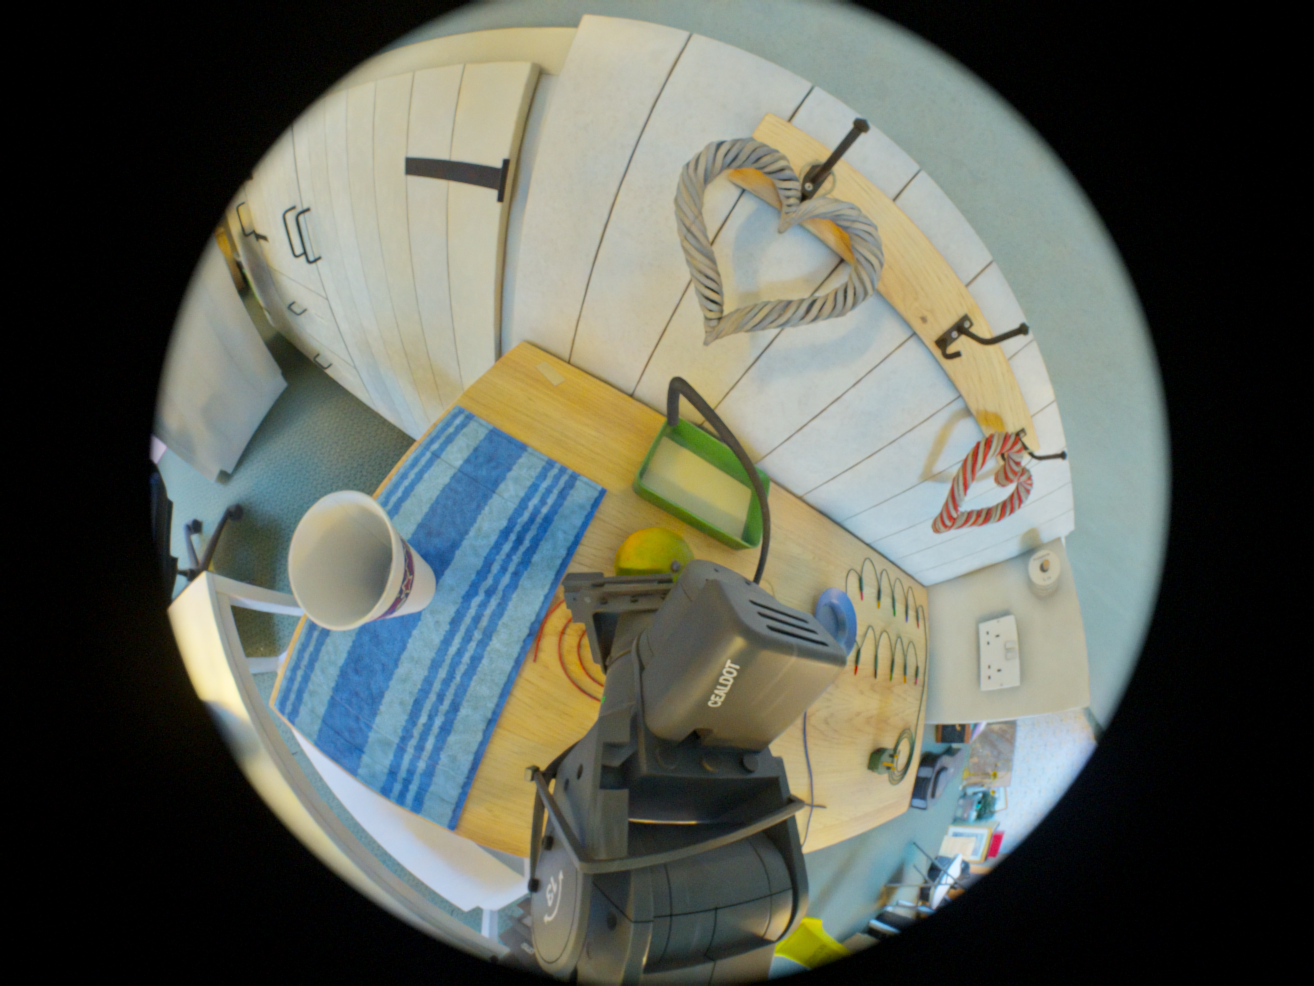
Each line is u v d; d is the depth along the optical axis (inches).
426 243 10.09
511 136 5.71
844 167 4.60
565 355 15.19
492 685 7.36
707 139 5.56
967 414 9.11
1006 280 4.46
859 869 20.80
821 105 3.48
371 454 31.07
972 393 7.83
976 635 13.99
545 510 11.00
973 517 9.59
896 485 14.21
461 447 10.54
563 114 5.24
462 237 9.76
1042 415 6.56
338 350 21.89
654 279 10.50
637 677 3.86
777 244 7.92
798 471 16.43
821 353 10.59
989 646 11.79
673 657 3.36
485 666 7.57
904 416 10.95
